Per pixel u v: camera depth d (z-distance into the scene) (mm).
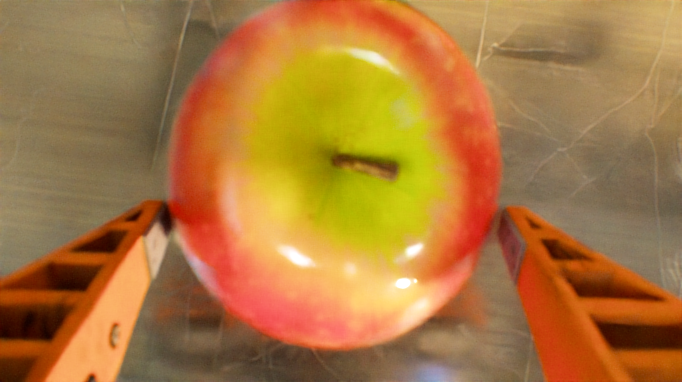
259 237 100
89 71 172
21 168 168
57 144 169
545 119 177
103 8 174
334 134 111
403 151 105
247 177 99
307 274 100
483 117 111
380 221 103
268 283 101
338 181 111
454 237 106
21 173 168
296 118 104
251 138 99
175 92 173
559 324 96
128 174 169
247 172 99
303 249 100
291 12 105
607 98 179
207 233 103
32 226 166
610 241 174
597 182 176
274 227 100
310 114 106
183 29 175
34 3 174
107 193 168
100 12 174
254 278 102
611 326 94
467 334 169
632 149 178
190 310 166
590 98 179
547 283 102
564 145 177
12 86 170
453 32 179
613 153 177
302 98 103
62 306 92
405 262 103
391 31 104
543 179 175
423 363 167
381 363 167
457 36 179
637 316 93
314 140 110
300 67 101
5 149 168
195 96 108
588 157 177
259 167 100
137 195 169
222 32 175
